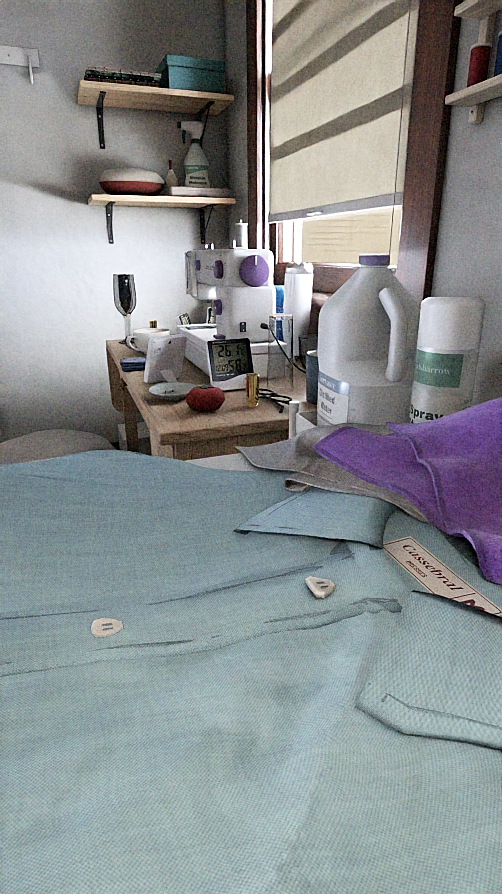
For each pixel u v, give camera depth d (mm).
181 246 2066
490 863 122
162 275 2077
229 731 150
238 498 306
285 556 243
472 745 151
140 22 1784
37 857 112
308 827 123
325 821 125
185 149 1958
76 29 1730
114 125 1855
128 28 1778
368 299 732
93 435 1709
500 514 281
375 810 134
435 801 137
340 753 144
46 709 152
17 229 1857
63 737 143
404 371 751
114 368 1829
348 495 295
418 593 211
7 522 245
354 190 1232
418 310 764
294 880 112
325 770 137
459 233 916
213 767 139
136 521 267
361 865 121
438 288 984
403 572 241
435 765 147
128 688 165
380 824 131
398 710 158
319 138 1357
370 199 1161
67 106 1790
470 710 158
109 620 192
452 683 167
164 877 112
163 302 2112
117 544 245
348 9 1171
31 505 262
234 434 914
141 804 125
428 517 278
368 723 156
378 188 1142
